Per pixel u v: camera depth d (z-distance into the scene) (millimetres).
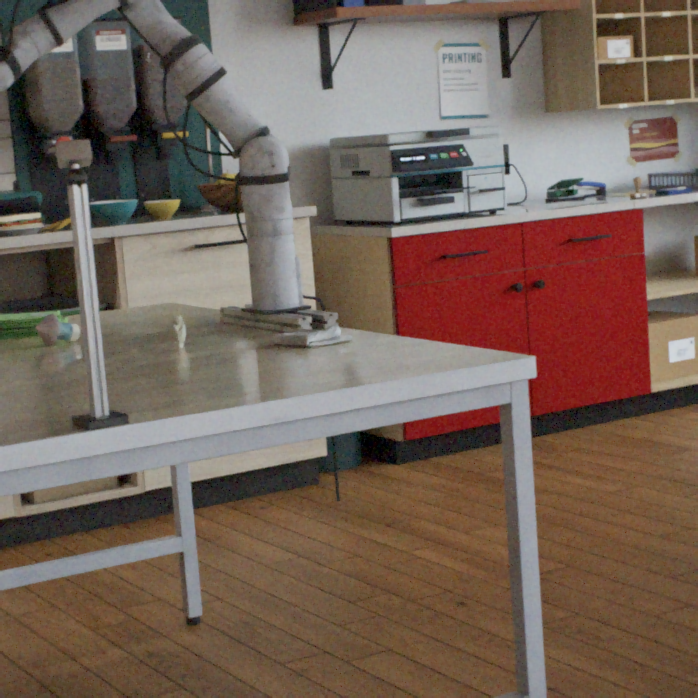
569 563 3999
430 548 4235
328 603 3814
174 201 4776
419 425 5241
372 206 5345
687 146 6484
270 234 3013
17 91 5007
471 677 3240
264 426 2235
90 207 4663
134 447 2128
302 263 4922
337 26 5599
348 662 3385
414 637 3516
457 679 3234
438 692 3169
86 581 4166
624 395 5684
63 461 2089
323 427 2284
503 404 2468
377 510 4693
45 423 2180
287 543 4395
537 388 5480
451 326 5272
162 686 3324
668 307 6465
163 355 2776
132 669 3445
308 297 3108
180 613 3823
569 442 5449
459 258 5265
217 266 4773
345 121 5650
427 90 5816
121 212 4642
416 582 3932
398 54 5738
